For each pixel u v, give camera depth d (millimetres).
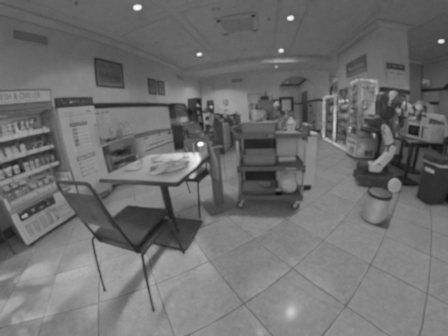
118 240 854
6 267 870
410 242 933
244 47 4519
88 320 675
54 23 1580
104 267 1127
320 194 2032
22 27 1178
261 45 4360
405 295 588
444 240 788
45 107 1451
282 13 2568
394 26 2016
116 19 2172
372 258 944
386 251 952
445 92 2682
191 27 3071
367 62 2919
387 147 1801
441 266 621
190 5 2251
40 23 1388
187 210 2003
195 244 1426
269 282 983
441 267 615
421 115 1377
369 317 572
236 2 2258
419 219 1129
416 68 3457
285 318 722
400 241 986
